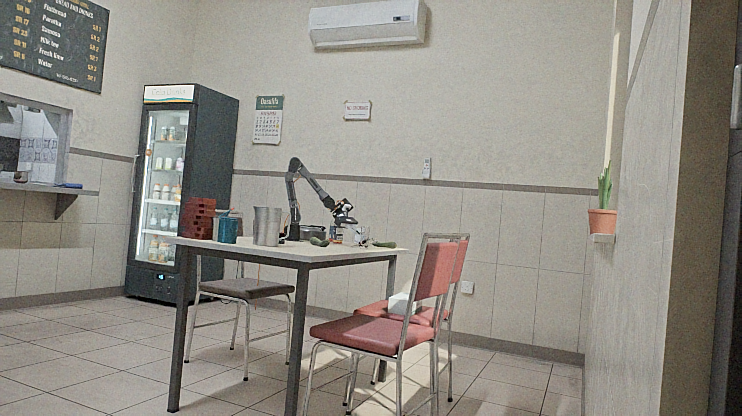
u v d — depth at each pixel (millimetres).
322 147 4344
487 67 3801
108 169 4211
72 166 3914
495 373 3130
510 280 3650
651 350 436
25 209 3607
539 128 3625
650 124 589
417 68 4029
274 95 4576
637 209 662
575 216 3496
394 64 4112
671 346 371
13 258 3555
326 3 4405
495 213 3719
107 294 4293
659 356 391
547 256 3556
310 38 4261
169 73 4734
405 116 4049
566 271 3500
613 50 2586
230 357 2968
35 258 3700
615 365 805
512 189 3679
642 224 589
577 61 3544
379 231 4087
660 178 469
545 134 3606
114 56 4180
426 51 4006
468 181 3814
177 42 4794
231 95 4777
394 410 2375
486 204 3750
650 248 500
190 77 4983
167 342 3156
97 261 4180
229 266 4678
